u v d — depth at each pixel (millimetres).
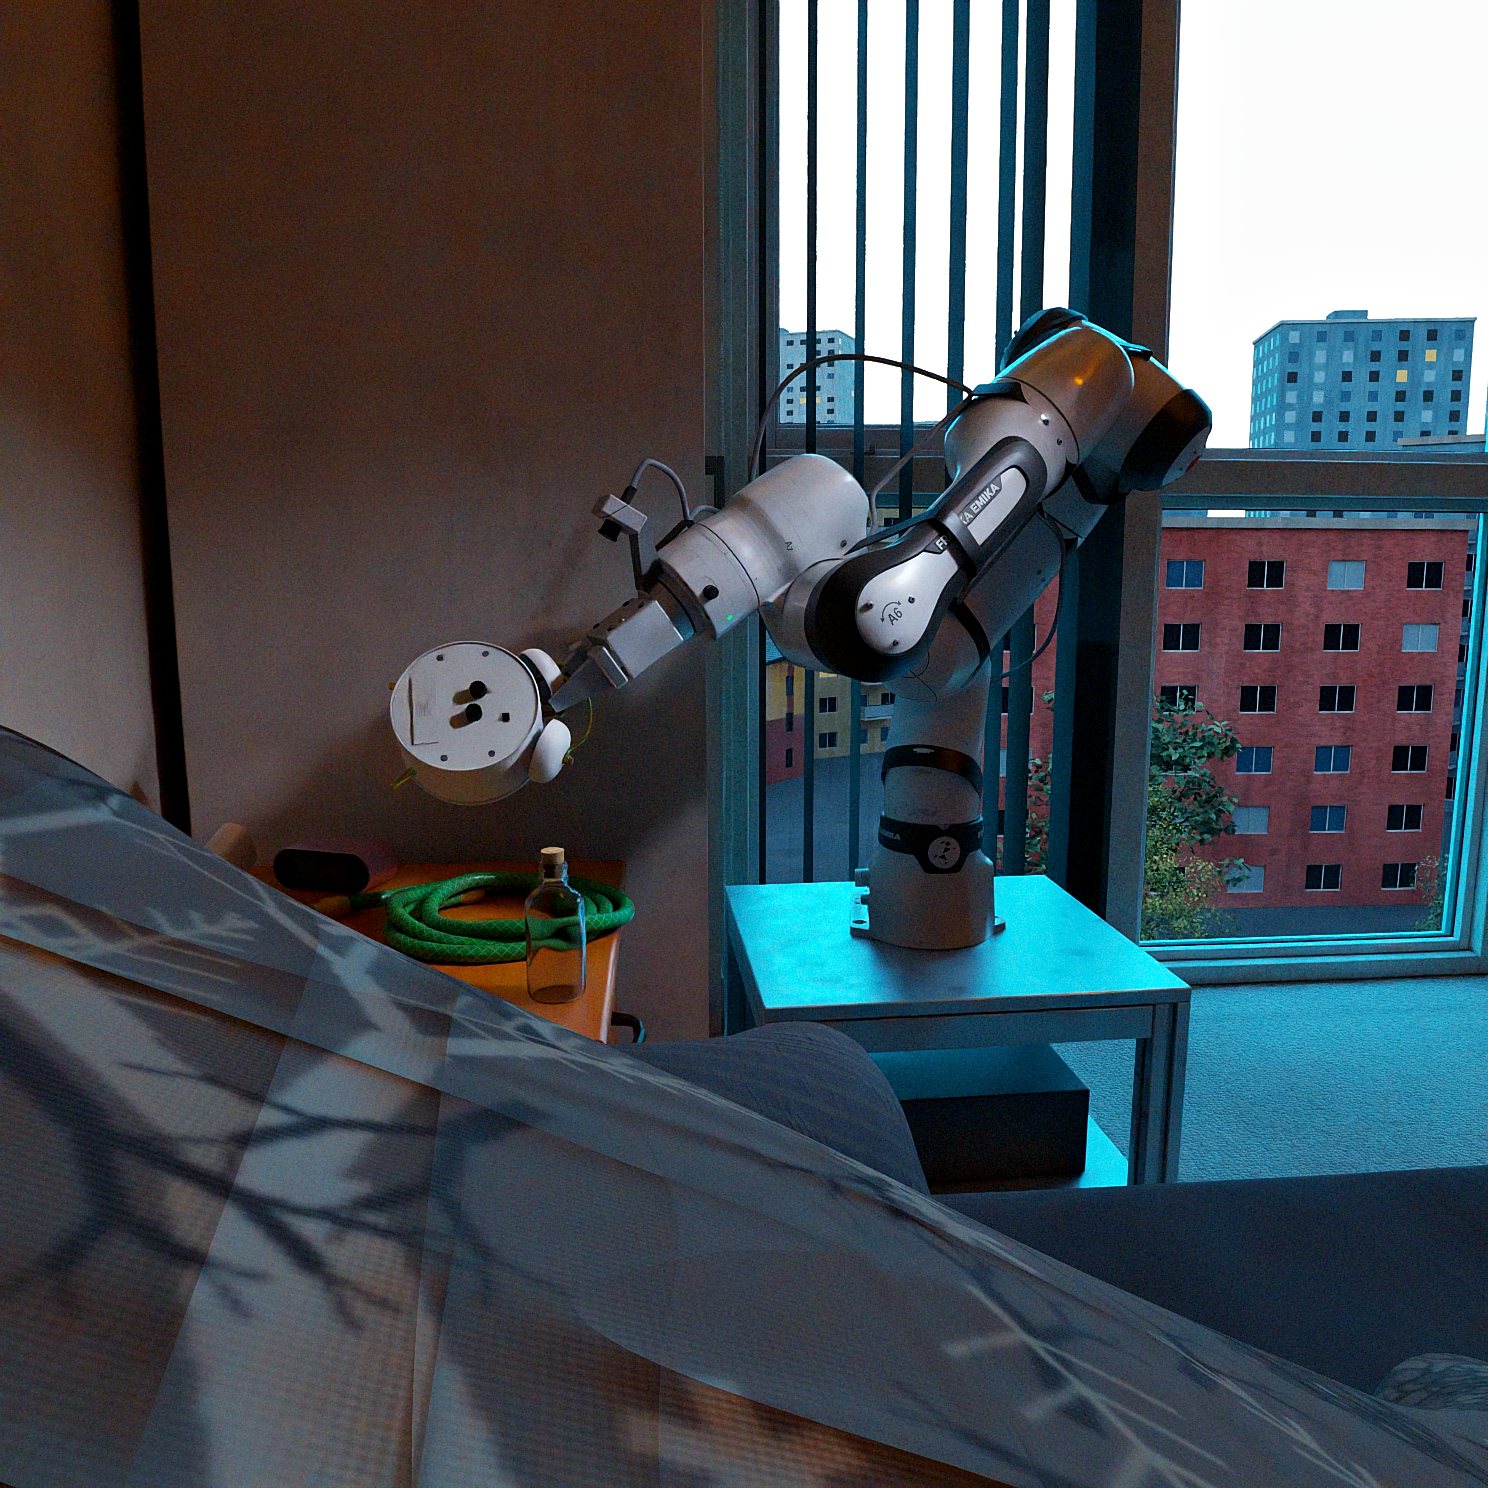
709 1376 112
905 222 1998
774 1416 109
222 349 1098
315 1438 86
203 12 1049
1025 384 1035
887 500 2164
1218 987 2308
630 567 1155
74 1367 84
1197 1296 510
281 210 1082
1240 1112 1794
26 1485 72
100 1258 97
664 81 1086
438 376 1115
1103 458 1161
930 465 2124
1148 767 2278
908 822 1353
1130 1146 1289
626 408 1131
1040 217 1959
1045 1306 176
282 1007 173
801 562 989
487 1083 175
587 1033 746
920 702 1388
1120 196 1949
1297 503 2214
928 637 938
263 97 1065
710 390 1946
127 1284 95
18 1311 87
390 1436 89
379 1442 88
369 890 1056
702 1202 156
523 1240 126
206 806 1165
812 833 2089
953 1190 1304
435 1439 91
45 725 952
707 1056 542
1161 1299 508
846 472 991
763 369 1984
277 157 1074
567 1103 180
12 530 904
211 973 176
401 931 903
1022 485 980
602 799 1190
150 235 1080
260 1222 111
